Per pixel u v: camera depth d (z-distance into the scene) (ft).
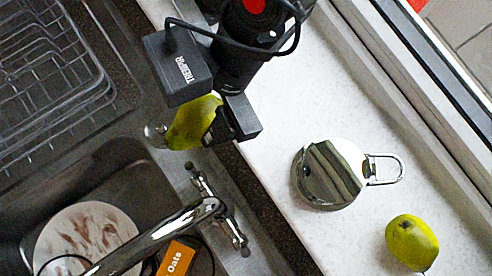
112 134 2.471
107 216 2.845
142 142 2.468
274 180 1.939
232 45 1.183
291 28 1.223
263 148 1.970
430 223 1.906
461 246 1.886
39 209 2.702
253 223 2.367
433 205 1.923
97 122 2.507
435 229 1.900
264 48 1.241
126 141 2.570
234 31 1.210
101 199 2.949
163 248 2.883
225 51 1.284
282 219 2.385
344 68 2.058
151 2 2.122
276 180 1.940
